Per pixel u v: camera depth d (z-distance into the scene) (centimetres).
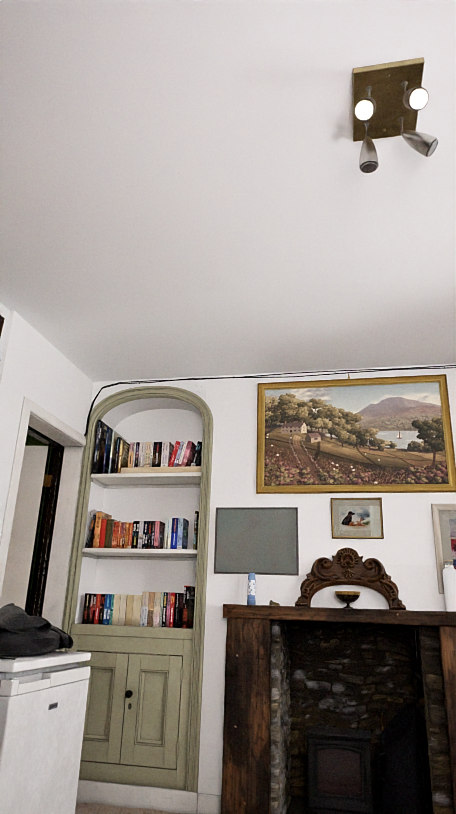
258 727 293.6
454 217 224.1
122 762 313.0
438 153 193.6
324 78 168.1
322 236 238.1
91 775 314.0
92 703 328.2
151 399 395.4
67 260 261.0
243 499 349.3
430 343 326.9
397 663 349.8
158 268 264.6
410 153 194.0
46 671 198.9
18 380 308.3
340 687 350.8
